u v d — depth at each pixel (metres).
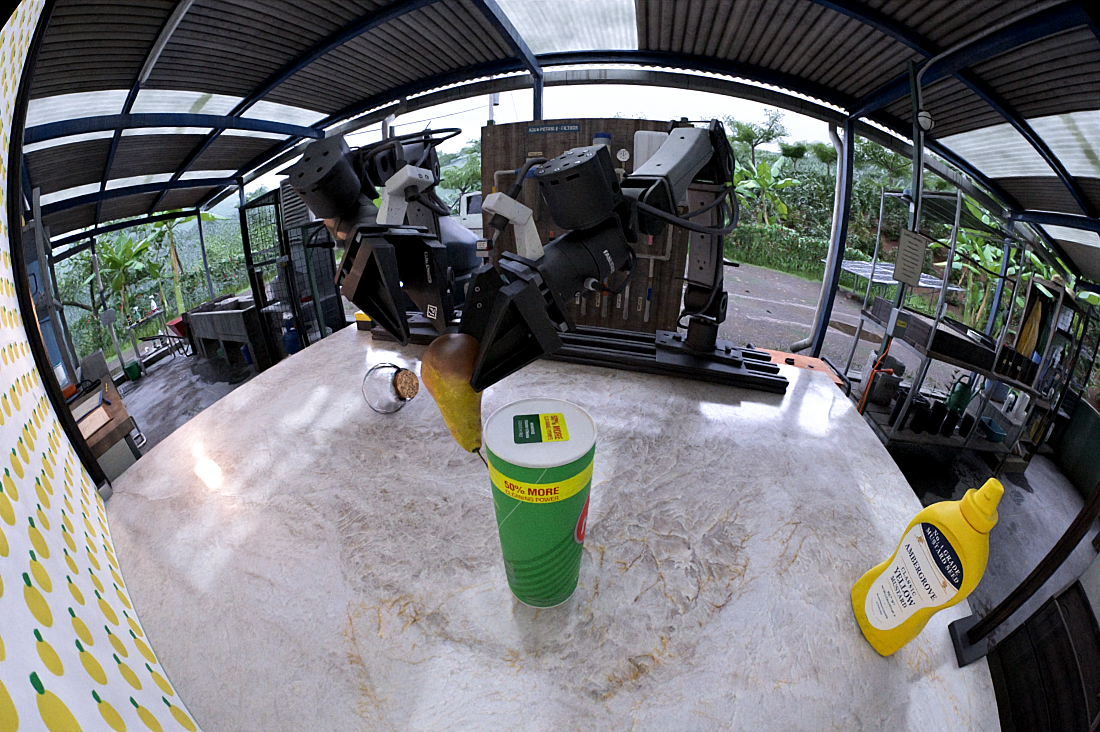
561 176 0.244
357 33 0.938
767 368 0.624
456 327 0.776
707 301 0.562
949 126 0.635
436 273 0.329
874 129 1.232
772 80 1.255
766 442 0.449
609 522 0.340
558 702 0.177
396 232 0.291
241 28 0.510
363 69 1.455
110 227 1.488
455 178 30.909
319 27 0.827
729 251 10.840
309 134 2.033
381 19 0.878
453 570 0.283
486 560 0.296
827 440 0.441
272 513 0.309
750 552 0.287
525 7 1.042
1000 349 0.708
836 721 0.108
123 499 0.232
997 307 1.124
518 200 1.705
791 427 0.479
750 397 0.568
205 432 0.428
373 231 0.276
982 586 0.462
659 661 0.203
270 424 0.471
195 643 0.134
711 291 0.548
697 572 0.276
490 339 0.272
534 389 0.591
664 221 0.323
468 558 0.297
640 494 0.374
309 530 0.299
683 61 1.408
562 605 0.256
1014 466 0.873
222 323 2.299
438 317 0.344
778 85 1.281
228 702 0.105
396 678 0.182
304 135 1.986
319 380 0.619
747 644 0.201
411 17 1.006
